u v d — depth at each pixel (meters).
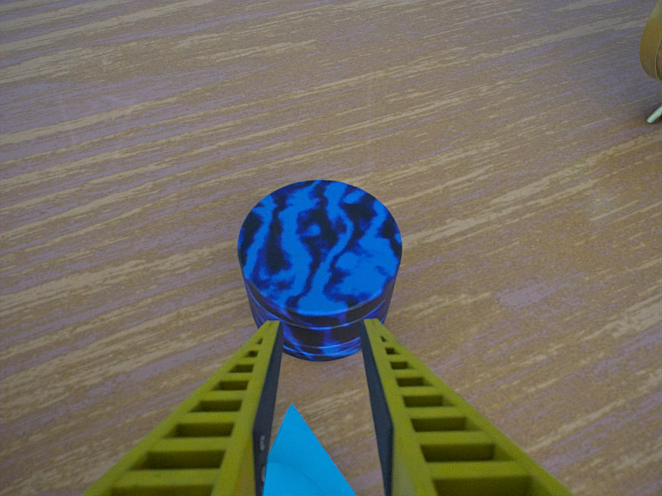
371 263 0.181
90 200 0.251
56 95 0.295
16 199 0.250
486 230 0.248
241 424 0.085
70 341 0.208
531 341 0.215
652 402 0.201
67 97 0.295
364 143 0.280
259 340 0.127
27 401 0.194
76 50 0.320
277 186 0.260
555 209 0.257
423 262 0.236
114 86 0.302
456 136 0.286
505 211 0.255
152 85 0.303
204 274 0.229
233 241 0.240
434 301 0.224
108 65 0.313
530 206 0.258
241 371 0.112
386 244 0.186
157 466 0.078
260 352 0.118
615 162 0.278
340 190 0.200
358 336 0.194
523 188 0.265
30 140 0.274
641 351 0.213
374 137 0.283
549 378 0.205
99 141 0.275
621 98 0.309
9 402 0.193
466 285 0.229
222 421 0.086
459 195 0.260
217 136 0.280
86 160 0.267
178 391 0.198
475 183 0.266
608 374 0.207
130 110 0.290
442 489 0.071
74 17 0.341
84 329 0.212
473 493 0.071
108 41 0.327
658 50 0.262
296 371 0.204
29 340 0.208
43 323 0.213
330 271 0.178
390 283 0.178
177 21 0.342
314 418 0.193
